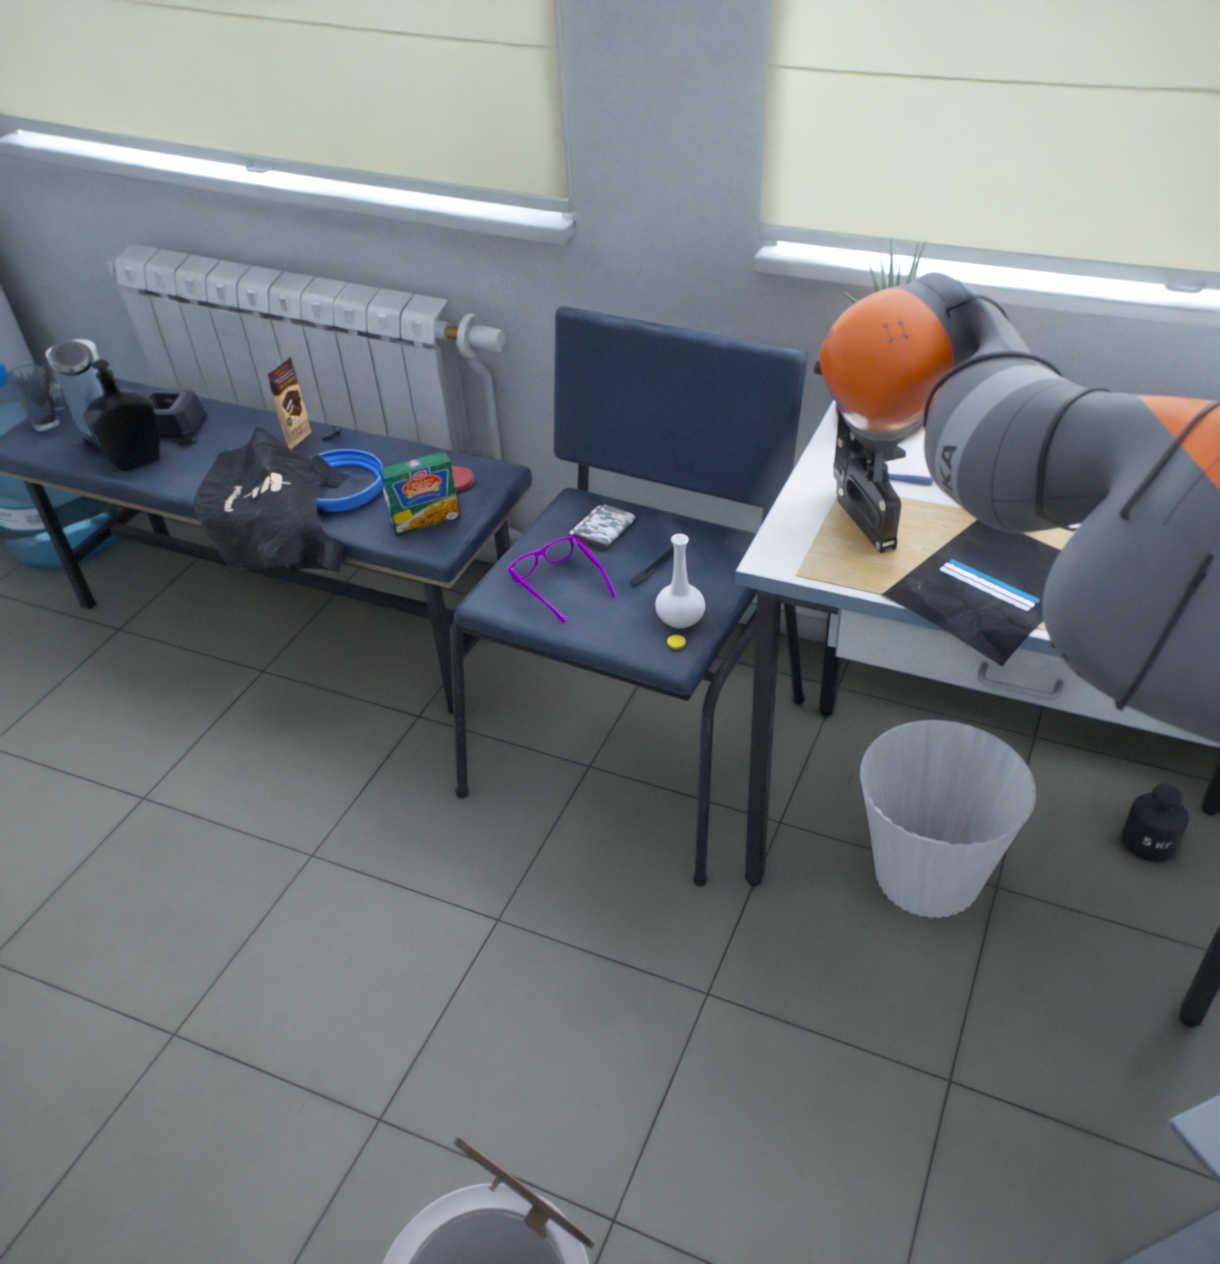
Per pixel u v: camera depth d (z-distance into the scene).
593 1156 1.857
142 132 2.541
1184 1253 1.718
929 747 2.160
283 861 2.306
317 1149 1.888
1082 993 2.024
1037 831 2.274
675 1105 1.910
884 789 2.178
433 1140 1.888
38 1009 2.100
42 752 2.554
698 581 2.122
